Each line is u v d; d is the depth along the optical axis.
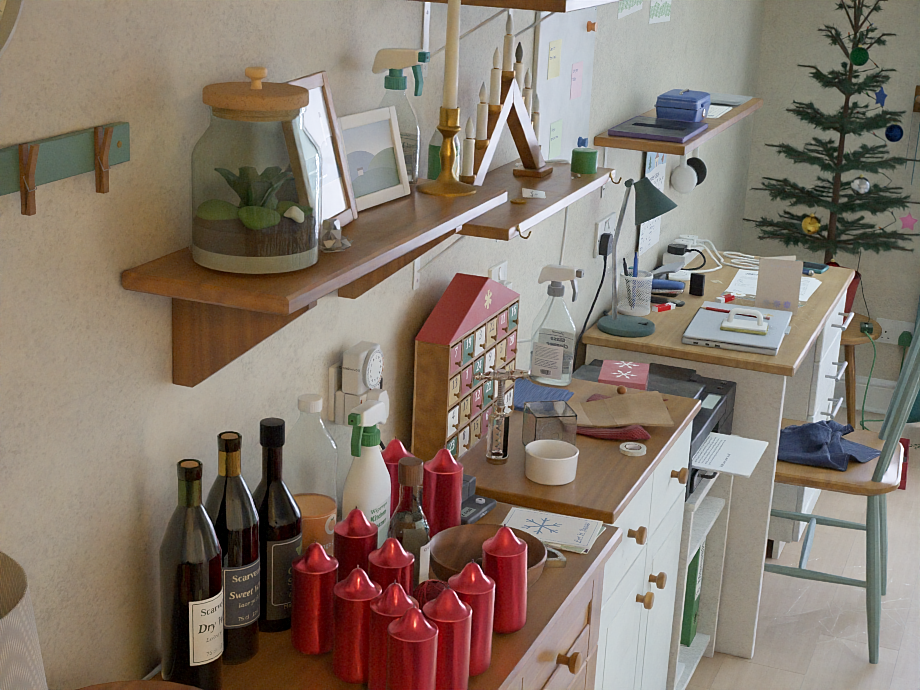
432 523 2.231
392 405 2.531
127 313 1.734
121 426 1.759
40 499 1.630
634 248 3.917
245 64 1.898
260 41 1.925
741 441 3.188
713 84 4.517
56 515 1.663
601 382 3.126
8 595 1.298
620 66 3.526
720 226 4.954
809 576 3.582
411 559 1.920
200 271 1.717
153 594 1.887
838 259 5.235
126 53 1.652
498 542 1.959
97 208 1.646
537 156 2.752
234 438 1.821
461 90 2.604
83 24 1.571
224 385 1.977
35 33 1.499
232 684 1.842
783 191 4.806
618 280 3.813
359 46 2.199
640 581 2.722
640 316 3.660
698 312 3.637
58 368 1.624
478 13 2.623
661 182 4.028
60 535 1.676
